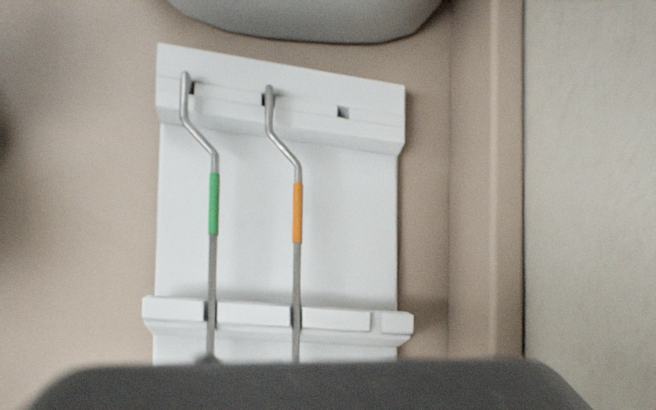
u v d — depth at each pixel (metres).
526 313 0.219
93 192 0.227
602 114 0.175
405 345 0.257
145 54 0.236
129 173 0.231
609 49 0.173
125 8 0.235
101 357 0.223
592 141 0.180
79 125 0.227
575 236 0.187
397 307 0.257
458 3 0.263
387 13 0.239
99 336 0.224
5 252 0.217
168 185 0.227
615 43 0.170
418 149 0.265
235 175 0.234
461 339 0.243
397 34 0.257
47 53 0.226
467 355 0.236
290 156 0.217
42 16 0.226
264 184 0.237
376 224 0.248
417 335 0.258
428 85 0.269
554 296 0.199
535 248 0.214
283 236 0.237
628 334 0.159
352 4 0.230
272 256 0.236
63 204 0.224
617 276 0.165
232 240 0.232
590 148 0.181
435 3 0.256
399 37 0.266
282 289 0.236
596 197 0.177
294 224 0.215
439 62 0.271
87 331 0.223
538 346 0.209
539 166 0.213
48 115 0.224
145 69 0.235
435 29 0.272
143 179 0.232
